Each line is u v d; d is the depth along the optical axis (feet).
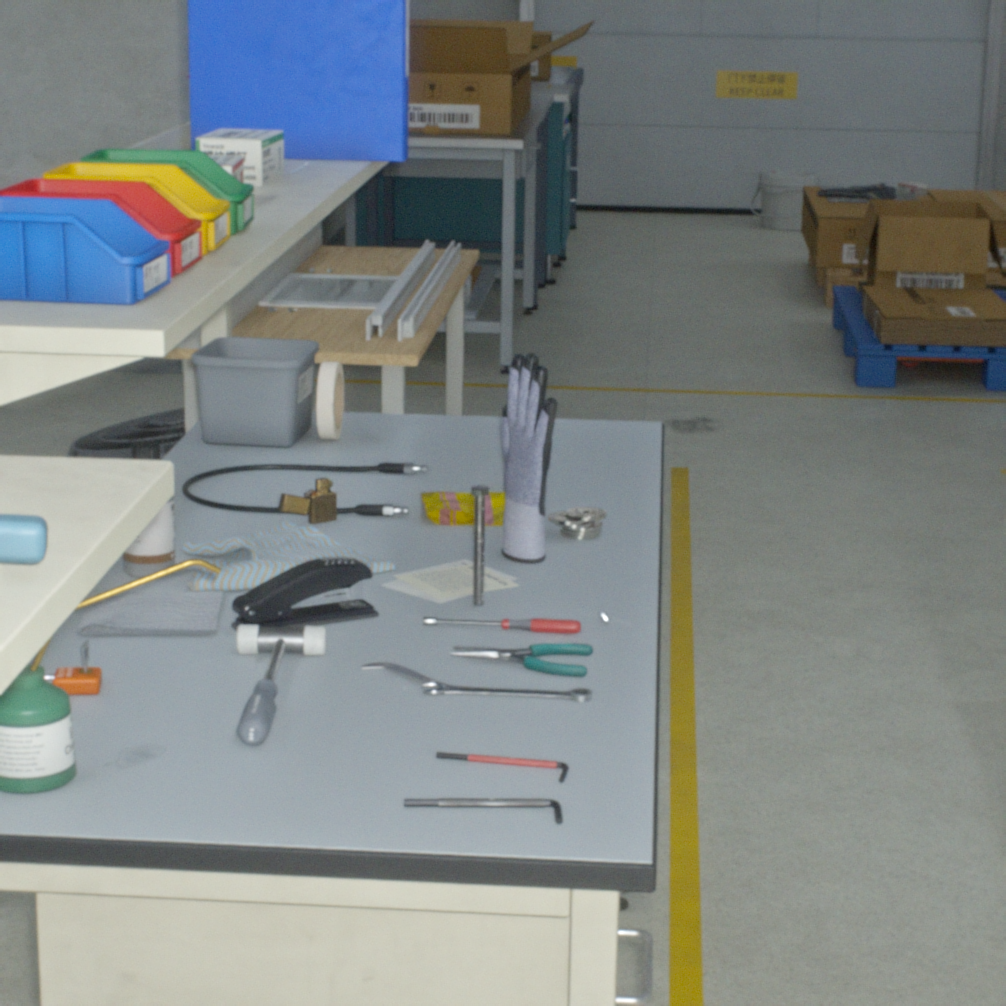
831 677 14.811
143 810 6.058
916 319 23.777
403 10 9.299
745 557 17.558
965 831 12.340
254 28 9.342
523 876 5.806
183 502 9.207
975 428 22.143
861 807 12.651
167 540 8.147
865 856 11.991
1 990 10.362
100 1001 6.264
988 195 31.284
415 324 13.698
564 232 30.206
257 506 9.066
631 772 6.380
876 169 37.334
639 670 7.244
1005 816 12.556
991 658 15.243
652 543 8.712
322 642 7.294
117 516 3.875
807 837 12.227
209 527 8.841
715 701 14.325
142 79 23.362
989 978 10.629
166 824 5.968
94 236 5.861
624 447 10.277
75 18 23.247
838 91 37.042
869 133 37.185
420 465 9.884
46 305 5.915
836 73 36.967
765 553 17.677
